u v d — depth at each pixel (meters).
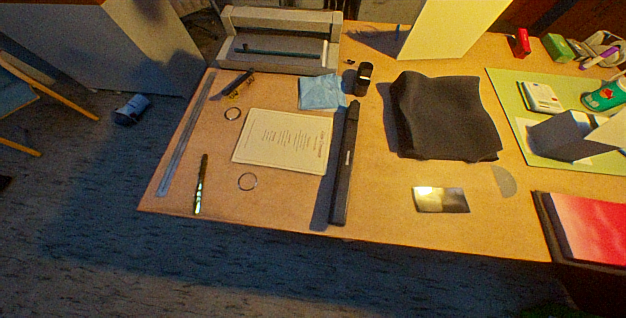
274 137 0.558
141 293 1.145
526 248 0.431
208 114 0.605
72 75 1.655
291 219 0.461
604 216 0.431
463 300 1.132
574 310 1.005
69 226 1.316
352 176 0.511
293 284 1.172
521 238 0.441
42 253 1.237
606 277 0.950
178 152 0.541
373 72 0.692
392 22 2.197
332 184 0.501
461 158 0.529
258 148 0.542
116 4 1.100
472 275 1.191
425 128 0.561
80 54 1.397
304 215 0.466
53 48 1.366
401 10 2.066
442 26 0.605
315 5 2.129
